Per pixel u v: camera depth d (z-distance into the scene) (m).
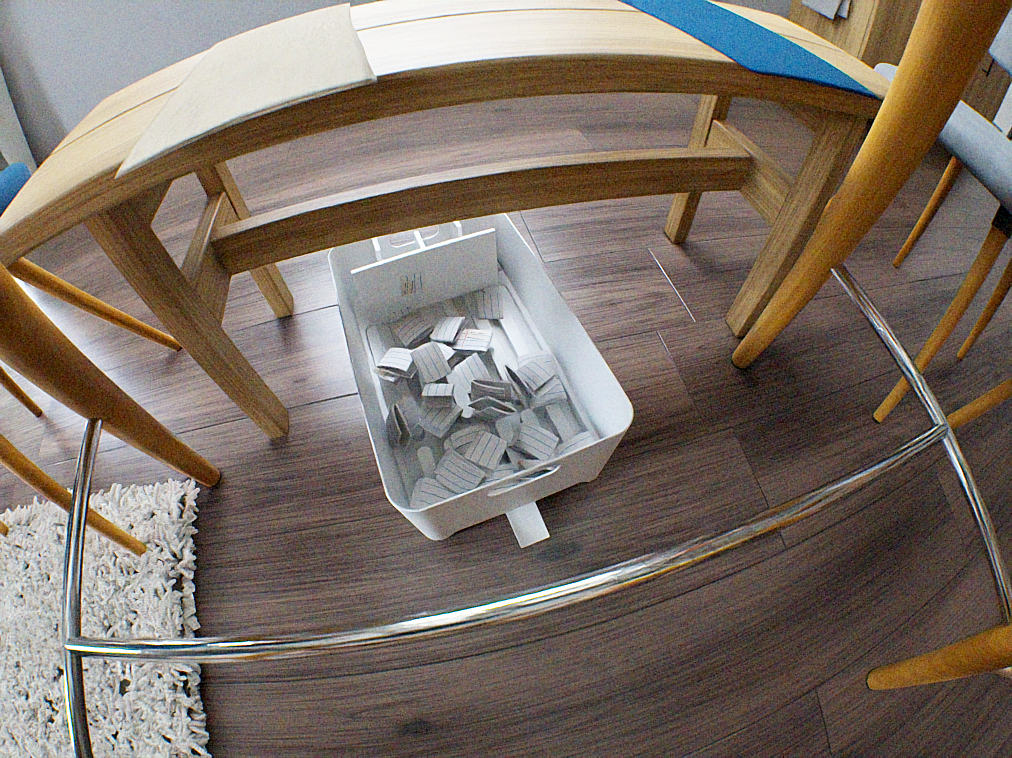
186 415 0.631
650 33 0.286
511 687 0.428
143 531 0.504
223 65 0.306
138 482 0.569
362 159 1.007
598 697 0.416
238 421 0.622
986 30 0.078
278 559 0.512
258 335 0.712
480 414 0.544
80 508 0.240
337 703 0.419
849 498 0.510
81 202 0.224
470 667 0.442
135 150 0.217
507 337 0.637
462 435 0.540
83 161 0.239
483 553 0.513
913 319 0.685
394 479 0.470
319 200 0.470
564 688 0.425
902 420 0.567
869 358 0.637
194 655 0.191
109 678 0.388
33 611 0.418
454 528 0.496
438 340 0.613
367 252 0.633
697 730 0.382
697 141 0.618
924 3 0.104
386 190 0.470
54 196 0.212
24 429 0.627
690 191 0.548
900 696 0.343
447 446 0.546
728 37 0.298
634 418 0.600
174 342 0.688
